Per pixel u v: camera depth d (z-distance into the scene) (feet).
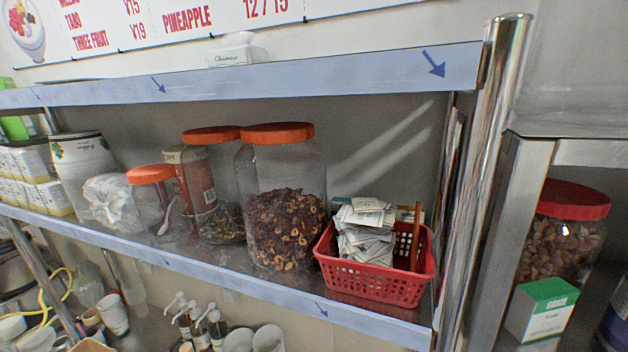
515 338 1.200
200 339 3.668
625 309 1.069
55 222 2.622
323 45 1.940
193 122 2.758
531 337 1.167
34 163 2.643
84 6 2.732
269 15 1.992
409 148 1.966
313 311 1.530
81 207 2.590
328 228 1.695
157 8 2.376
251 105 2.389
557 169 1.649
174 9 2.308
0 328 4.146
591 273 1.570
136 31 2.575
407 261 1.761
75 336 4.162
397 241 1.757
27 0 3.064
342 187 2.324
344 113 2.067
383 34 1.758
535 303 1.081
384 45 1.780
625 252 1.667
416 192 2.070
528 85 1.041
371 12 1.739
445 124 1.692
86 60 3.079
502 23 0.741
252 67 1.102
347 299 1.484
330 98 2.068
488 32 0.779
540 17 0.978
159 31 2.463
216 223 2.252
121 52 2.778
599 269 1.599
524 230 0.913
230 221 2.287
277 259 1.726
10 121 3.529
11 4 3.213
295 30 1.982
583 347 1.145
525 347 1.157
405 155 1.998
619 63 1.374
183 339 4.080
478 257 1.763
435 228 1.946
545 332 1.177
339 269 1.434
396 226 1.736
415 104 1.838
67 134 2.556
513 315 1.195
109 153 2.675
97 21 2.737
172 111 2.822
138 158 3.383
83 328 4.134
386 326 1.342
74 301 4.966
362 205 1.450
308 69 1.009
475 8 1.522
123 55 2.806
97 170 2.554
